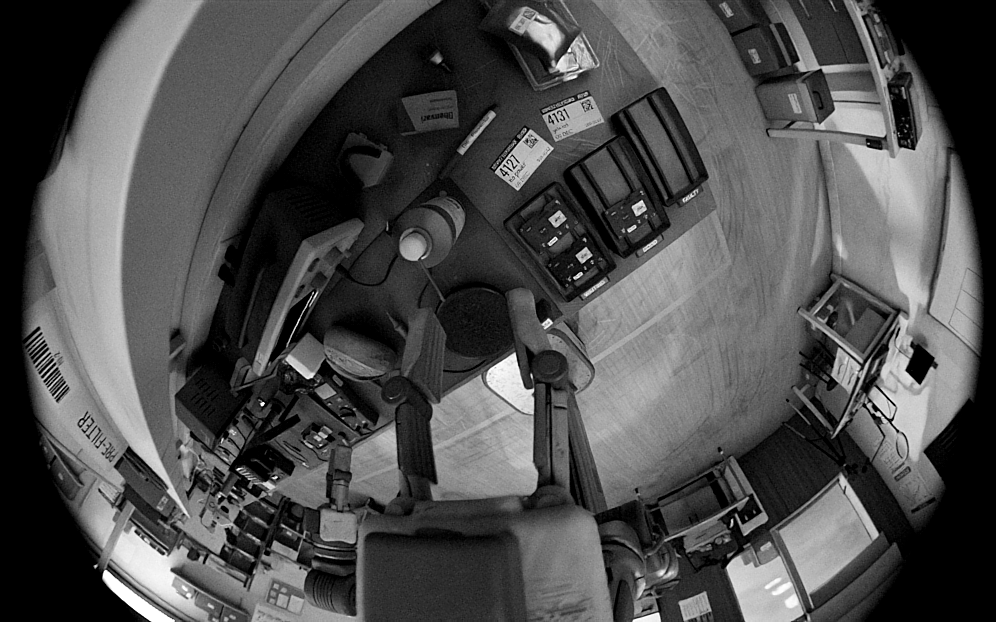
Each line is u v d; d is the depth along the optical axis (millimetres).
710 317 1407
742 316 1415
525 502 71
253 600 1311
